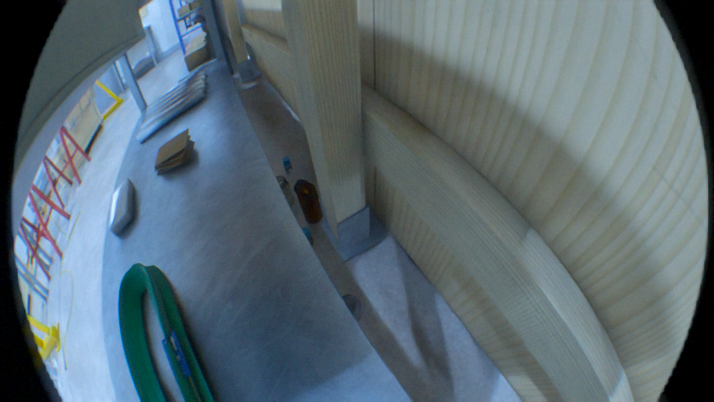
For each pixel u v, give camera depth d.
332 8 0.198
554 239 0.180
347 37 0.233
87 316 0.365
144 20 2.056
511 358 0.311
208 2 0.769
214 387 0.242
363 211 0.497
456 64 0.202
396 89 0.309
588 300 0.145
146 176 0.528
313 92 0.263
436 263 0.438
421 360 0.419
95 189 0.830
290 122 0.893
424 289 0.510
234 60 1.541
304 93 0.290
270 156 0.784
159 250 0.380
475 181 0.239
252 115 0.958
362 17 0.279
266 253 0.379
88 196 0.803
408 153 0.280
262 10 0.657
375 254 0.567
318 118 0.292
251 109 0.992
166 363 0.247
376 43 0.289
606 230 0.116
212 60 1.190
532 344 0.194
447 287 0.437
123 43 0.102
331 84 0.268
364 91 0.351
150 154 0.596
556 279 0.166
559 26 0.088
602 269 0.125
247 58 1.137
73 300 0.373
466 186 0.236
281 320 0.315
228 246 0.387
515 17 0.117
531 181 0.186
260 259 0.372
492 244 0.213
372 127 0.326
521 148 0.182
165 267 0.358
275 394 0.249
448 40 0.192
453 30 0.179
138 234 0.404
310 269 0.361
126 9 0.089
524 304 0.193
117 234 0.396
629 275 0.091
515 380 0.315
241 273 0.357
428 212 0.300
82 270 0.486
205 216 0.427
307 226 0.619
